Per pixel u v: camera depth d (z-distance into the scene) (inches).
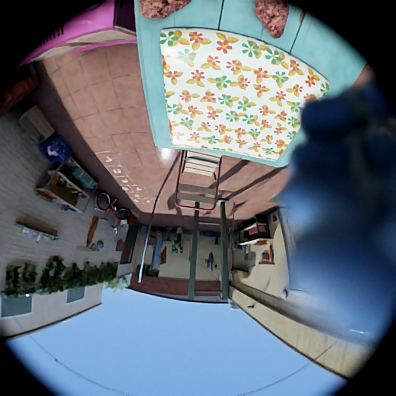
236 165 55.91
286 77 6.14
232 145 17.84
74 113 25.00
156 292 163.65
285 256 80.02
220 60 6.45
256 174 60.22
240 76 7.95
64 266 48.85
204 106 12.25
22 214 23.08
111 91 22.50
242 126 14.36
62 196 50.74
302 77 5.16
